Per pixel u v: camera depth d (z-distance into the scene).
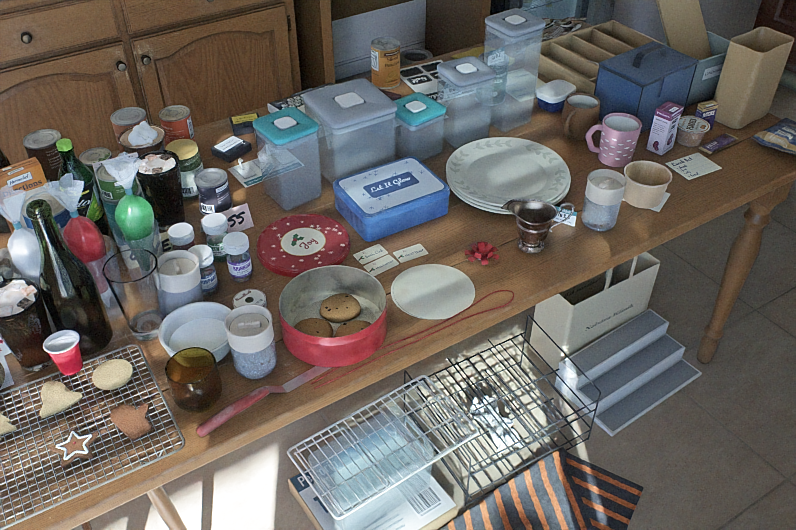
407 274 1.465
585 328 2.186
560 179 1.642
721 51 1.962
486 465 2.027
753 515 1.913
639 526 1.892
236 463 2.035
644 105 1.795
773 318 2.438
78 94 2.592
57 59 2.492
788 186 1.874
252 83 2.929
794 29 3.526
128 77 2.650
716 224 2.808
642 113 1.809
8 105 2.489
